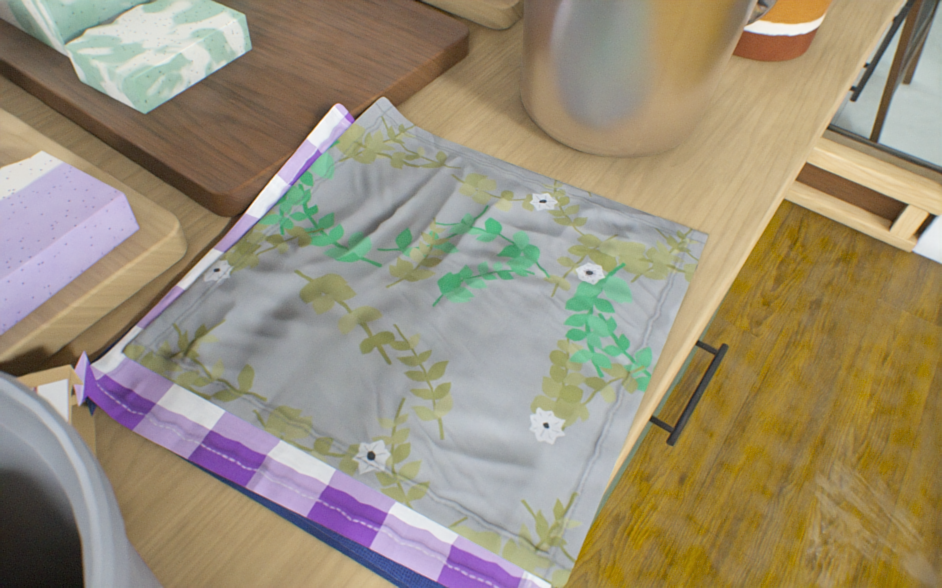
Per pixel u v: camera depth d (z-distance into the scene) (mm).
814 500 1239
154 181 377
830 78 481
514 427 287
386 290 330
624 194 391
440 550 254
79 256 305
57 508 172
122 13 431
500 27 497
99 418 284
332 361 303
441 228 360
